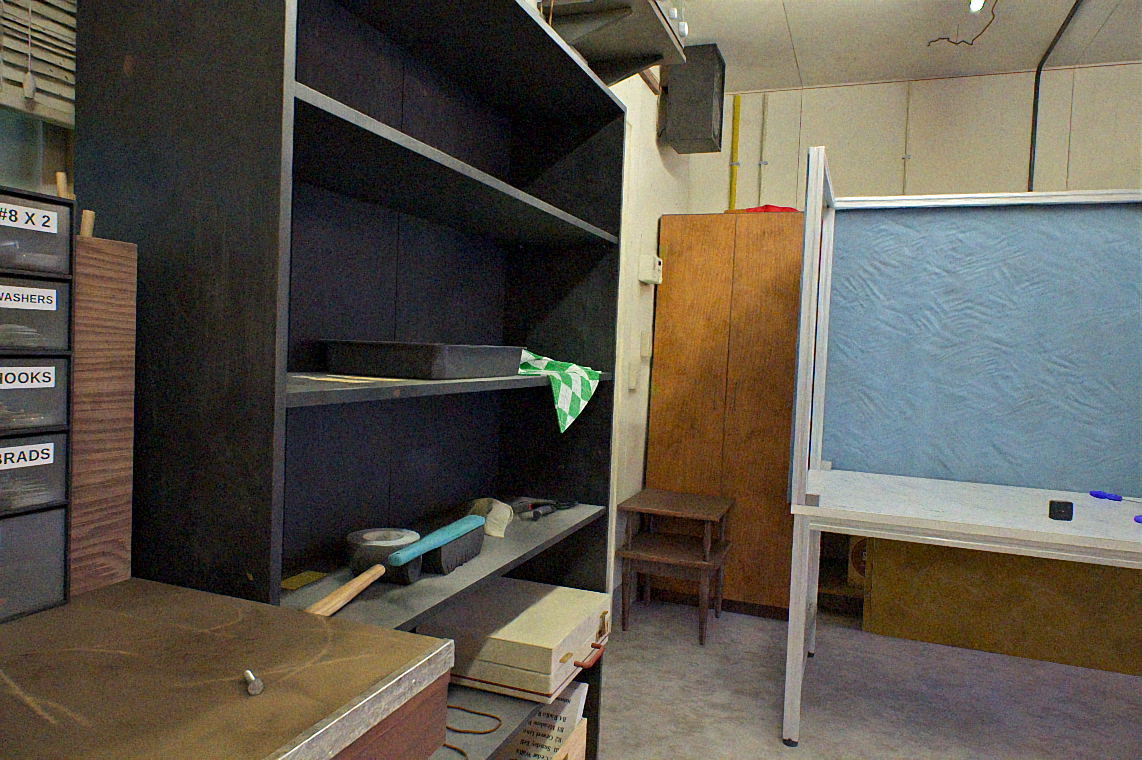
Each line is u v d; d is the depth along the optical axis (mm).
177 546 912
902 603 3305
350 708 591
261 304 860
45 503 764
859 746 2370
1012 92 3680
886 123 3882
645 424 3669
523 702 1653
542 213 1569
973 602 3211
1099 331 2730
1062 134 3611
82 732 542
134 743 530
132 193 927
